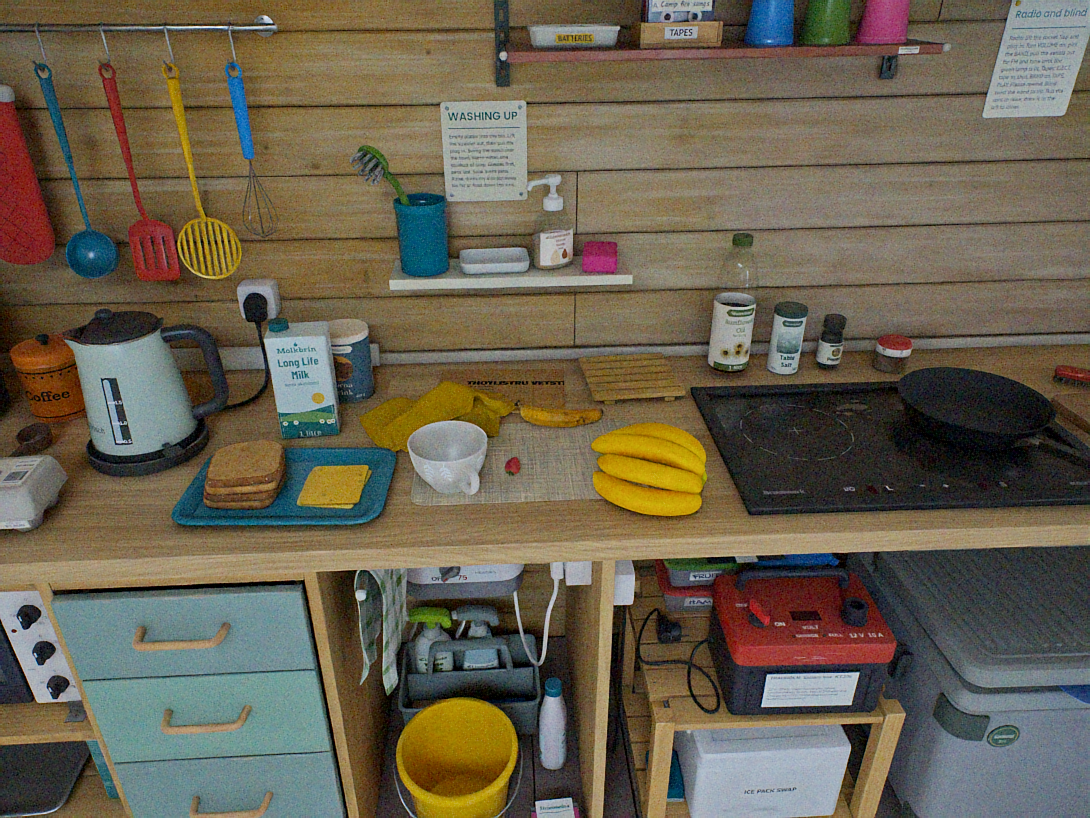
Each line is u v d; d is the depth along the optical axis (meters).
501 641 1.697
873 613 1.315
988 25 1.335
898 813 1.550
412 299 1.520
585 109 1.368
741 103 1.375
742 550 1.095
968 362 1.557
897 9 1.189
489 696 1.768
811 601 1.341
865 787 1.414
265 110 1.346
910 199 1.471
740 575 1.357
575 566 1.272
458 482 1.145
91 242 1.392
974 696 1.263
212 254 1.460
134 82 1.317
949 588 1.404
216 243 1.453
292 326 1.277
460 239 1.469
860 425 1.337
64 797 1.450
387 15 1.285
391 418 1.358
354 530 1.103
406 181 1.413
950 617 1.333
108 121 1.344
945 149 1.430
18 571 1.055
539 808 1.492
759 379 1.501
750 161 1.423
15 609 1.208
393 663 1.227
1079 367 1.532
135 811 1.325
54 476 1.138
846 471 1.215
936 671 1.328
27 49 1.288
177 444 1.254
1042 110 1.404
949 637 1.291
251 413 1.402
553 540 1.079
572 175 1.421
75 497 1.181
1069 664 1.230
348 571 1.349
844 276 1.538
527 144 1.391
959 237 1.510
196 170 1.388
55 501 1.158
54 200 1.402
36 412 1.369
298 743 1.266
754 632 1.279
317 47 1.304
